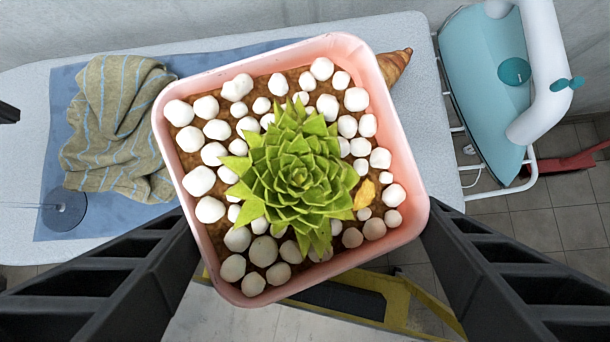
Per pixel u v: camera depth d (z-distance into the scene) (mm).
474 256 67
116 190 401
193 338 445
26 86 468
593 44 644
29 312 53
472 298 67
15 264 415
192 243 84
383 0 452
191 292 458
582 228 1171
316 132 80
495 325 58
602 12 534
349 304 883
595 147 971
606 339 53
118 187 403
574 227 1174
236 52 448
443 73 430
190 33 484
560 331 52
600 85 892
